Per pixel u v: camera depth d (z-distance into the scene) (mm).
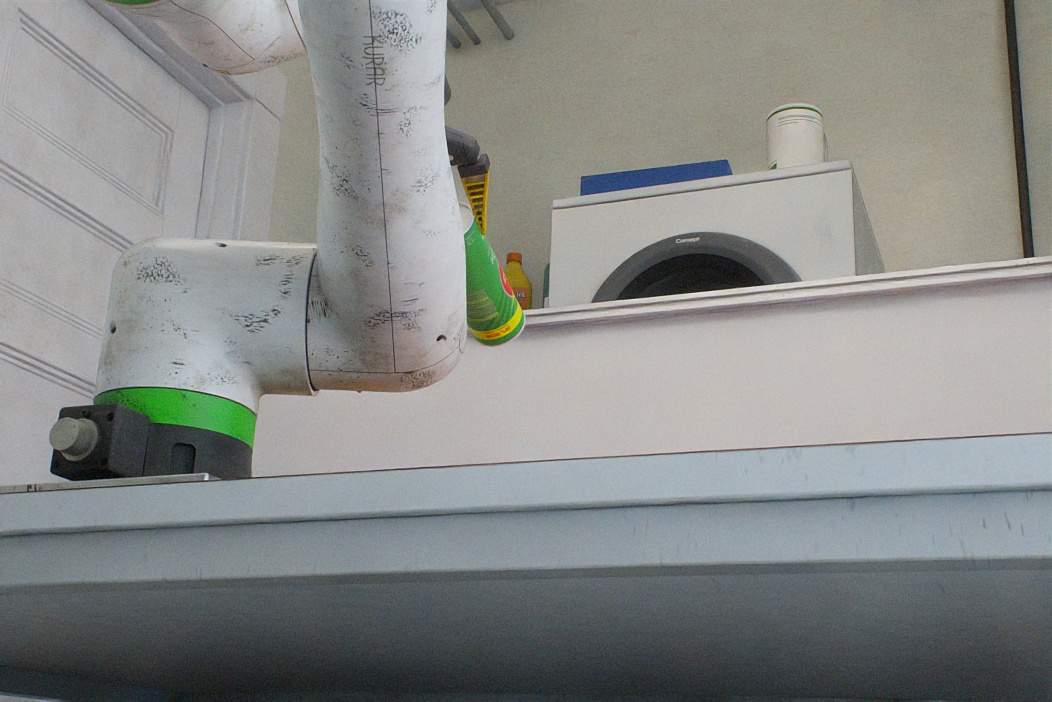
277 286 1102
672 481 804
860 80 3259
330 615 1343
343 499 883
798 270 2461
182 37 1162
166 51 2823
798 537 776
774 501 788
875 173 3167
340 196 1004
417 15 886
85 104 2639
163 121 2851
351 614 1330
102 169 2665
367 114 936
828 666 1578
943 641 1329
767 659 1542
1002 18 3176
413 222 1013
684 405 2212
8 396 2375
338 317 1095
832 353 2149
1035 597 1064
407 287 1050
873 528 763
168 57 2832
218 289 1100
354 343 1102
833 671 1625
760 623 1273
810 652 1463
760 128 3318
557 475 833
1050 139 3040
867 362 2123
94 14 2672
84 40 2635
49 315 2472
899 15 3277
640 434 2223
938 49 3210
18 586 973
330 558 884
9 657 1838
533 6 3698
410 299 1060
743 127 3336
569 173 3482
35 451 2426
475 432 2337
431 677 1921
